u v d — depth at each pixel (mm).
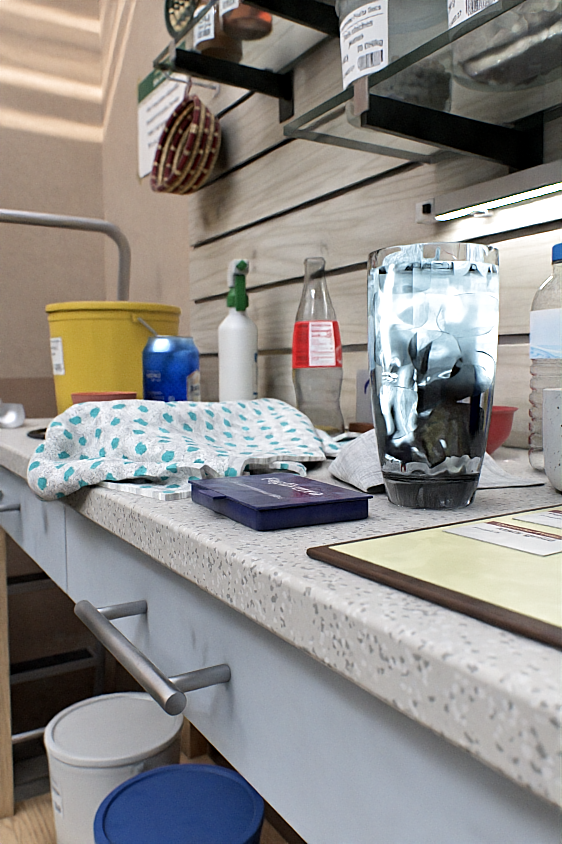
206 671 375
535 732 176
